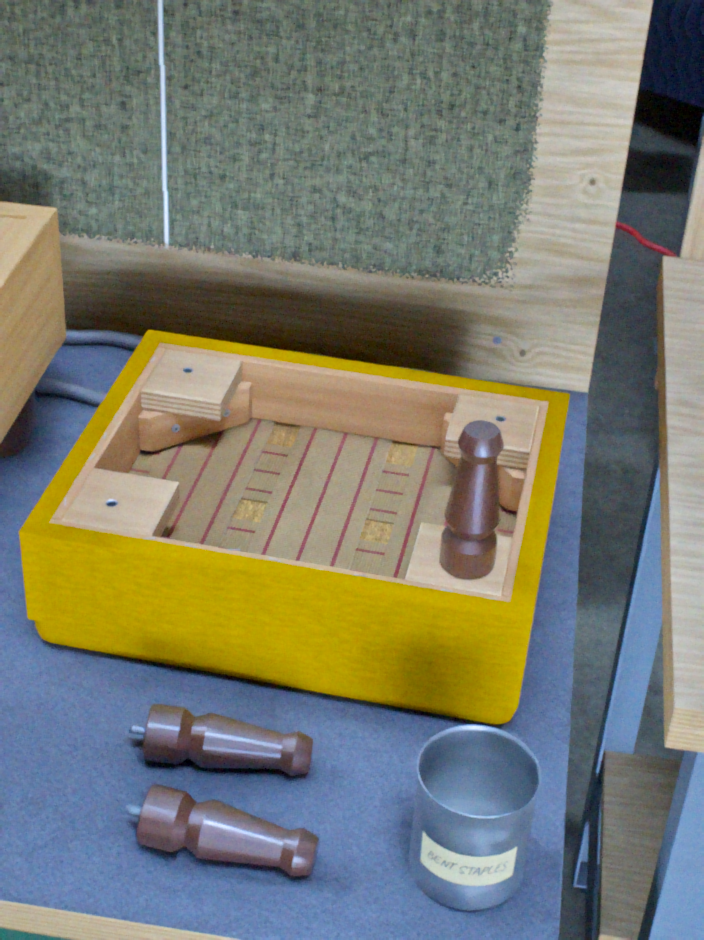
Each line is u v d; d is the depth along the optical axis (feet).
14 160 4.841
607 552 8.448
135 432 4.532
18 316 4.387
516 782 3.574
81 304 5.504
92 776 3.797
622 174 4.893
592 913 5.591
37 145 4.802
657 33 12.056
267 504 4.435
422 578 3.858
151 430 4.554
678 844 3.679
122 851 3.609
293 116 4.634
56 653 4.155
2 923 3.553
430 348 5.378
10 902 3.504
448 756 3.577
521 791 3.564
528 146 4.569
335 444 4.702
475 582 3.854
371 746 3.925
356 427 4.731
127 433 4.453
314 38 4.482
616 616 8.007
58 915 3.502
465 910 3.516
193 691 4.059
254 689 4.076
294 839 3.527
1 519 4.626
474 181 4.664
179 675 4.107
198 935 3.462
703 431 4.131
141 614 4.003
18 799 3.725
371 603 3.813
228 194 4.822
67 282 5.459
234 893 3.524
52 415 5.098
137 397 4.495
